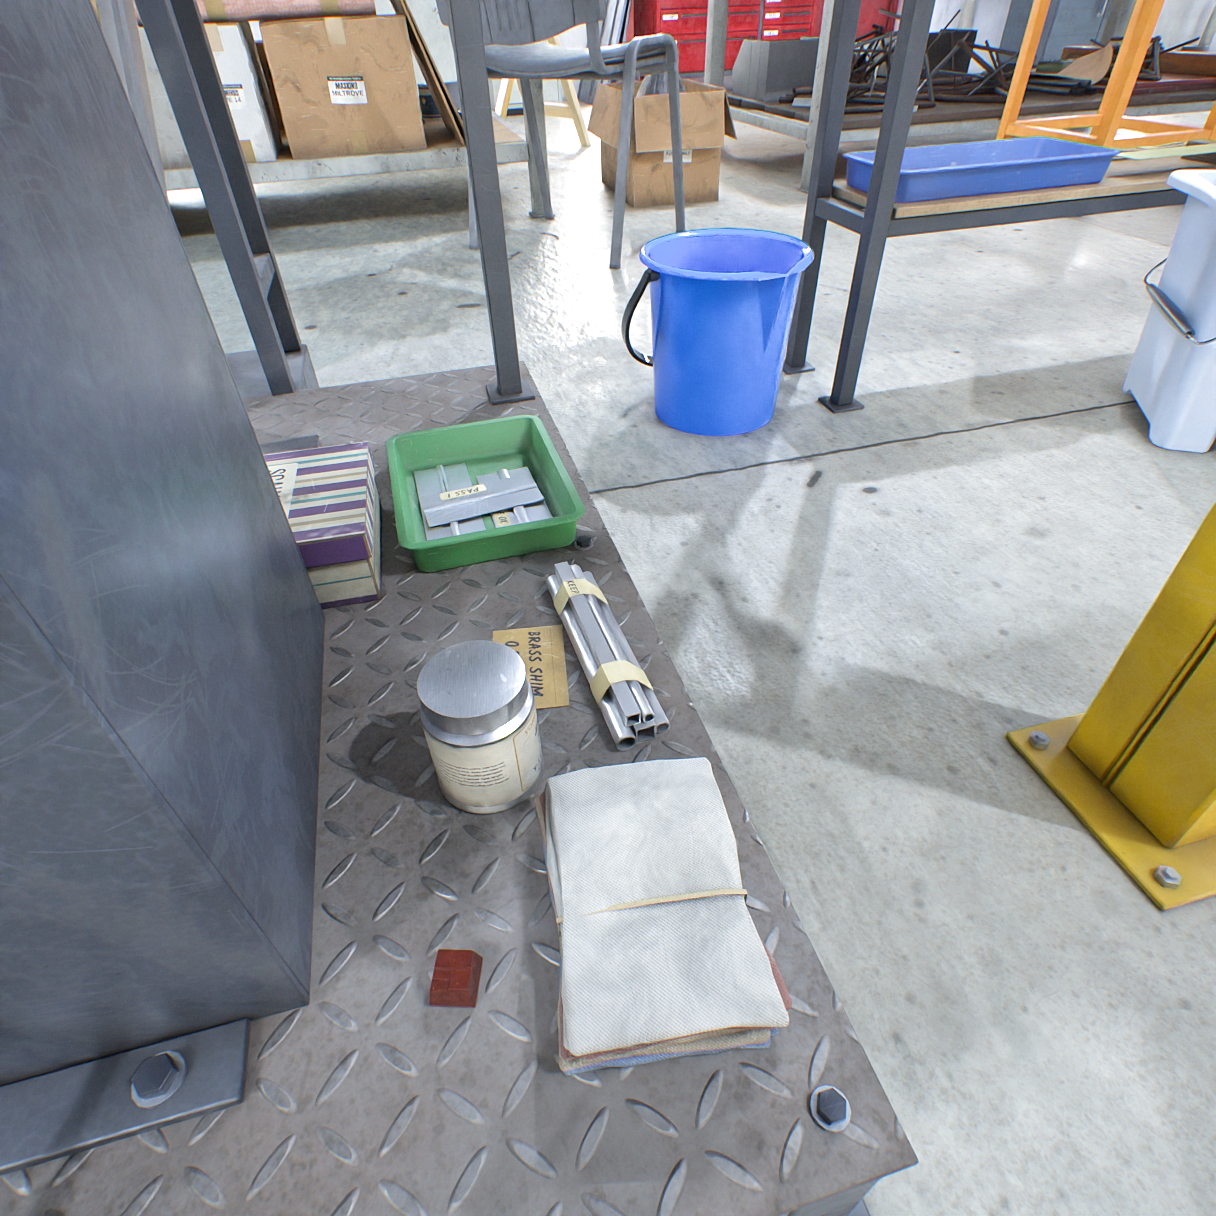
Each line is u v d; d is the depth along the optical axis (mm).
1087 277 1808
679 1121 348
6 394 225
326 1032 383
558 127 4235
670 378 1195
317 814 488
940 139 3473
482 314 1742
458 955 394
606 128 2575
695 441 1213
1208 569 529
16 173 258
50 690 226
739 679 790
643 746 523
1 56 264
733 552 970
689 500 1073
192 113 808
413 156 2299
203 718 327
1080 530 983
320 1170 338
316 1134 349
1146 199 1189
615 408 1321
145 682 278
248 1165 340
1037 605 868
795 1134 343
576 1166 336
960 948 563
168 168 2189
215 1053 370
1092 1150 463
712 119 2426
